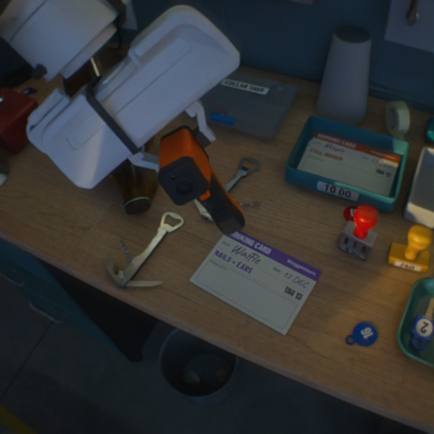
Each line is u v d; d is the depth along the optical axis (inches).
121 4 12.13
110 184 24.89
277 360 17.78
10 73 31.99
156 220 22.96
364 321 18.45
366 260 20.33
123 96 13.77
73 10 11.12
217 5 28.10
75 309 38.75
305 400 48.00
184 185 13.99
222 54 13.32
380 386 16.60
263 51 29.56
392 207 21.36
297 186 23.55
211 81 13.84
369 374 16.97
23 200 24.80
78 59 12.21
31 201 24.68
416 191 22.33
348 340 17.99
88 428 47.78
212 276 20.49
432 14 18.87
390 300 18.92
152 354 53.20
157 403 49.27
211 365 51.58
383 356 17.37
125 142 14.52
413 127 25.75
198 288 20.25
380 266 20.05
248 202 22.93
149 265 21.26
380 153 24.03
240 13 27.82
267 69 30.72
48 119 14.21
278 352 18.00
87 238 22.62
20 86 32.77
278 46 28.61
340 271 20.11
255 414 47.57
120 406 49.30
